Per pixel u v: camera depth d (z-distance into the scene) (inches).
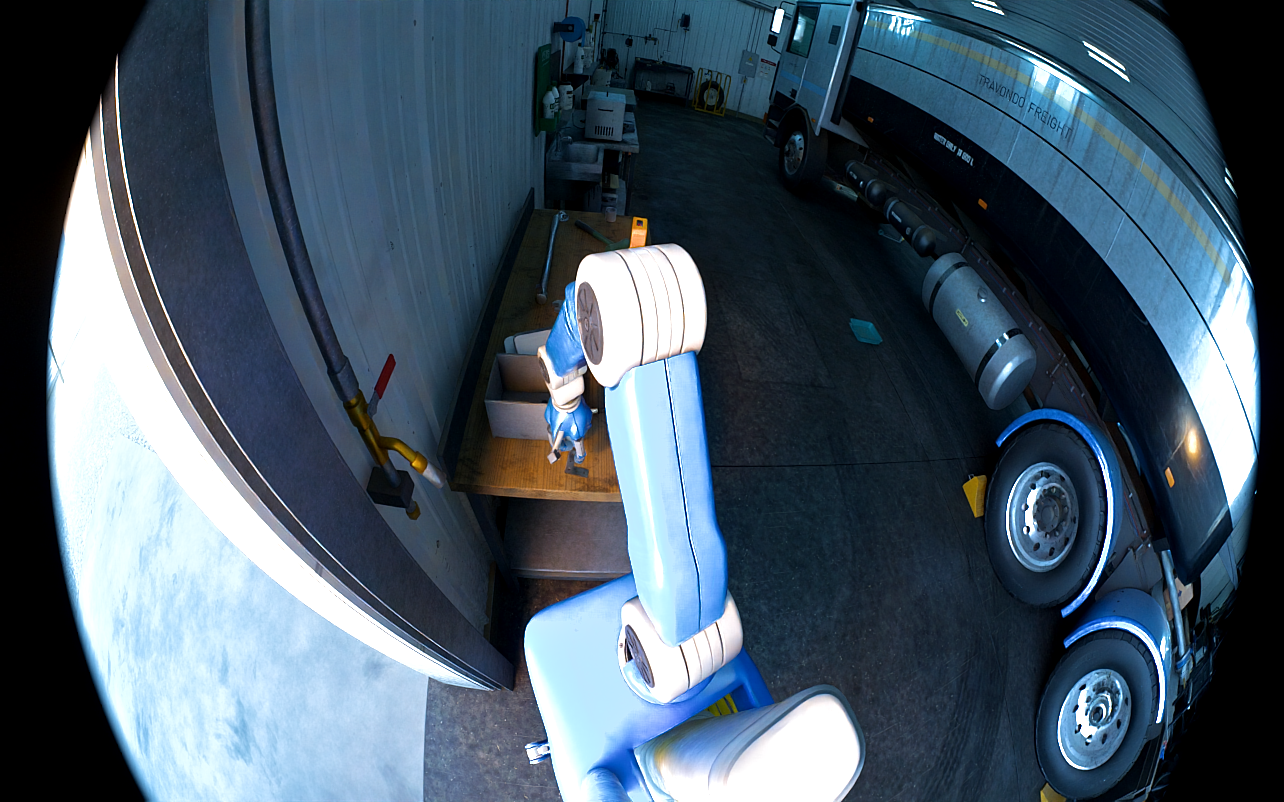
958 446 101.78
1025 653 57.19
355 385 14.83
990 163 72.94
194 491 8.15
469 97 31.42
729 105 352.71
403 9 15.22
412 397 28.28
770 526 74.82
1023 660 56.00
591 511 60.54
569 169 86.09
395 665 45.25
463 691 46.48
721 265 135.48
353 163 15.61
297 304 12.59
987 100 67.46
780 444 88.67
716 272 131.57
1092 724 24.12
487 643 37.43
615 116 97.46
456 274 37.01
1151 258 22.76
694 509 12.85
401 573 18.81
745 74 324.25
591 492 35.32
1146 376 27.99
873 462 90.46
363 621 19.32
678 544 12.65
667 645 13.35
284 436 9.23
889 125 117.76
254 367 7.47
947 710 51.06
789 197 207.90
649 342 11.22
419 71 19.88
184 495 40.07
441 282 32.61
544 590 59.78
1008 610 65.74
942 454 97.74
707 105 338.53
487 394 33.82
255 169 7.82
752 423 91.16
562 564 54.31
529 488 34.25
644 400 11.56
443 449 30.36
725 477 80.42
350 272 17.54
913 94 100.54
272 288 10.73
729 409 92.59
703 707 17.24
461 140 31.57
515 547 54.30
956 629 62.93
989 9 147.68
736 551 70.38
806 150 182.04
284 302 11.77
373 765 33.90
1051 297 58.52
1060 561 50.72
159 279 2.80
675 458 12.28
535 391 40.84
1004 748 42.16
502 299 49.88
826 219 199.72
